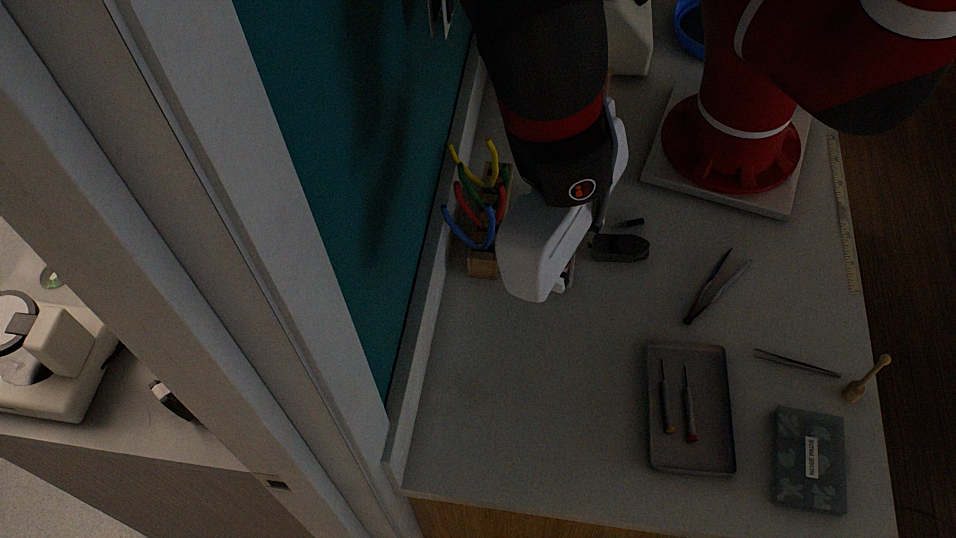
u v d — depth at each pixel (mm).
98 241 358
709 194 1072
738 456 872
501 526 1028
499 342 959
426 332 908
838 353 943
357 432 667
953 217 2187
